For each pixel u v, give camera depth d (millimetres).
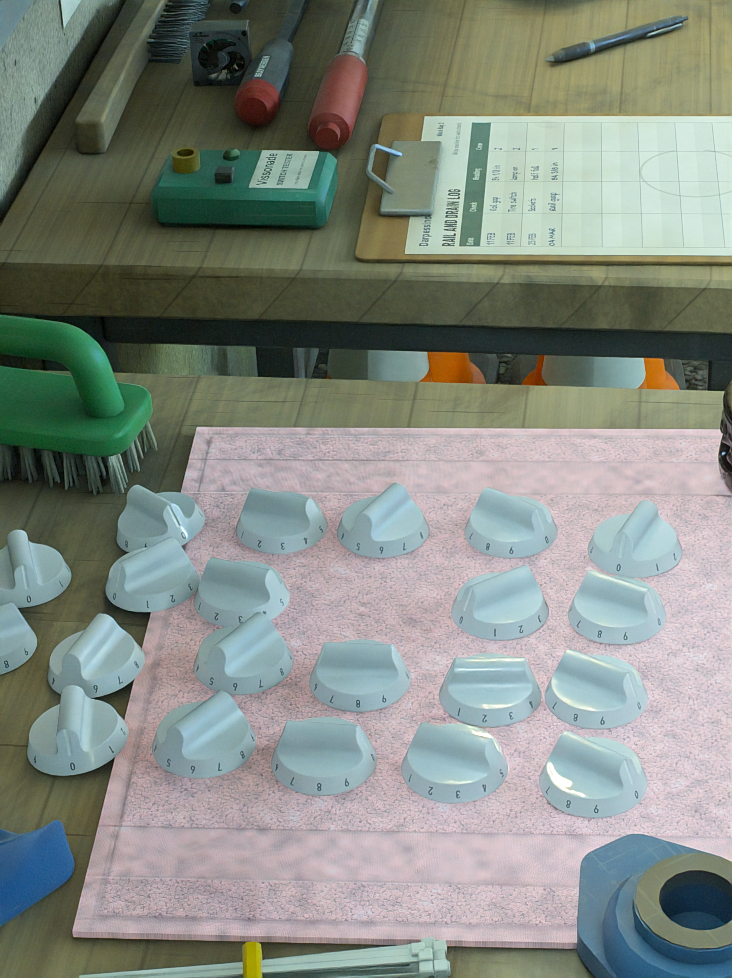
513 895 991
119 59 1726
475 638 1145
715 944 911
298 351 2434
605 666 1087
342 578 1192
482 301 1482
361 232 1523
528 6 1853
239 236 1533
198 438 1313
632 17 1825
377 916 983
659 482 1256
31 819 1052
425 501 1249
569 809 1032
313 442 1304
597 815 1029
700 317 1468
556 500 1245
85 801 1061
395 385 1363
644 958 918
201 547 1221
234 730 1078
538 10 1845
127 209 1573
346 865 1011
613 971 935
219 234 1536
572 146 1620
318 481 1270
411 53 1781
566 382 2624
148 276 1503
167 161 1572
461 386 1359
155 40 1767
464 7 1857
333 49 1794
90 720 1091
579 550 1205
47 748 1078
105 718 1091
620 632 1134
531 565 1195
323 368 3110
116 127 1688
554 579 1184
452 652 1136
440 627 1154
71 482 1278
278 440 1307
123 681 1124
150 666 1136
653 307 1469
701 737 1074
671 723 1083
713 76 1722
